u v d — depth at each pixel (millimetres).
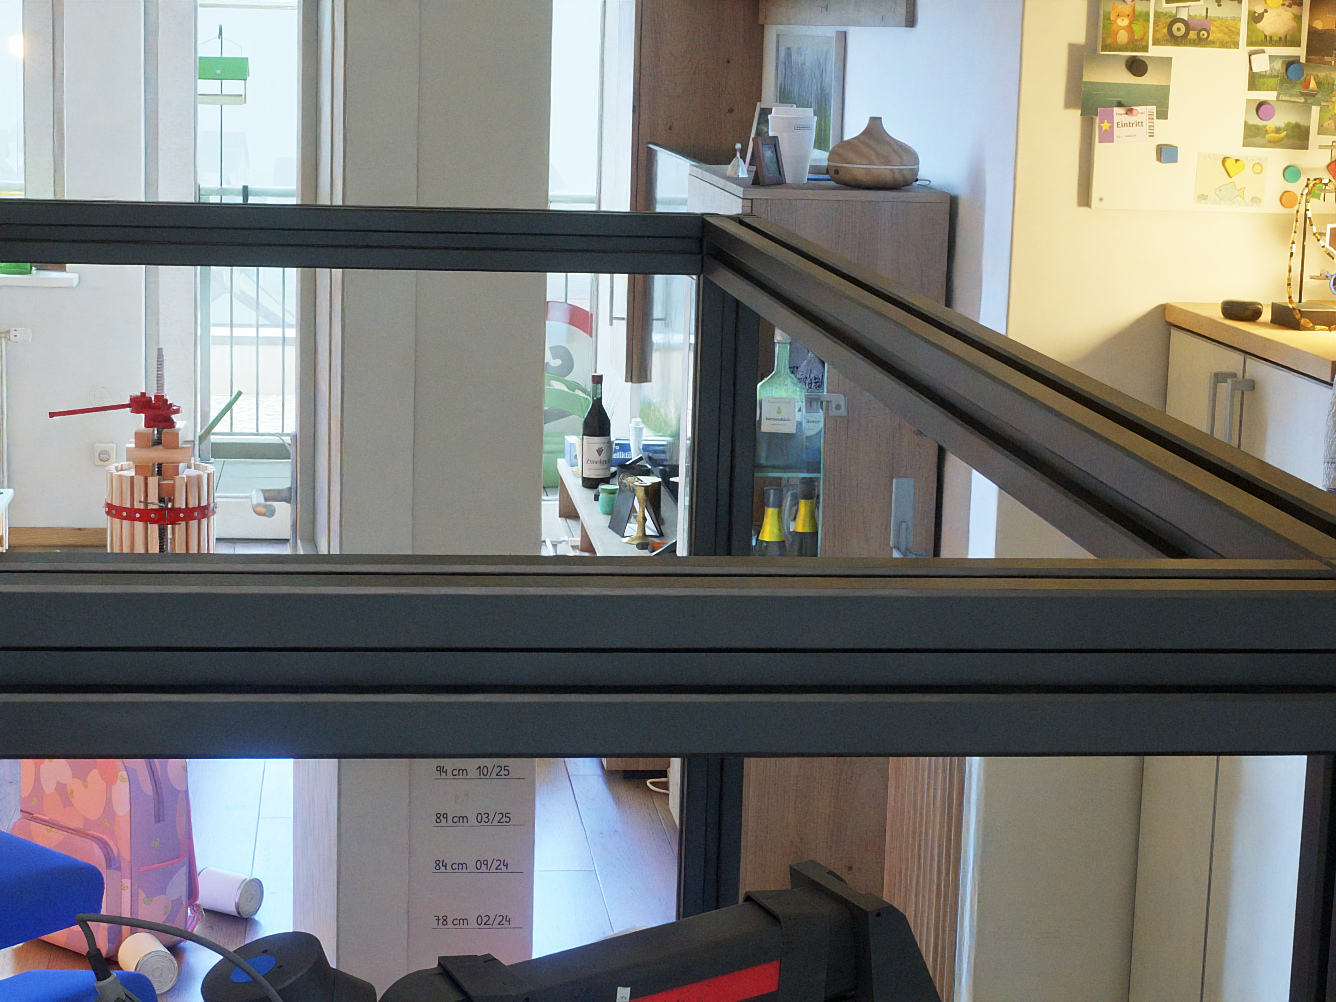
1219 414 3737
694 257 1827
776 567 644
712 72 7266
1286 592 633
